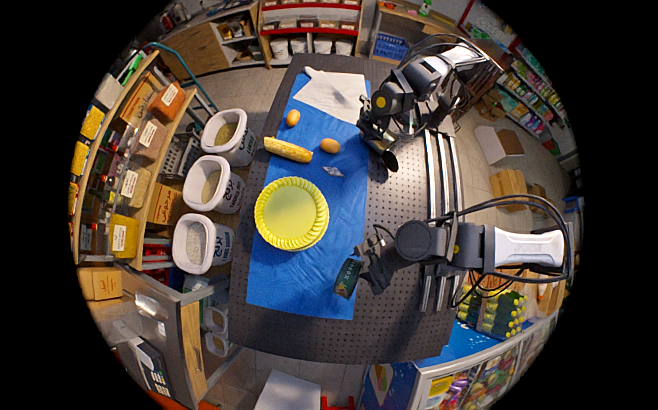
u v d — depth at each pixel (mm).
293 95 693
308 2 930
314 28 1127
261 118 1527
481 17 649
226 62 1514
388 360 478
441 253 183
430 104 661
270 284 536
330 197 598
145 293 376
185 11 740
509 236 173
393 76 311
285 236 502
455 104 495
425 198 603
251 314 513
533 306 569
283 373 1049
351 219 584
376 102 316
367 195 602
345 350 491
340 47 1386
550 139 1538
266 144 574
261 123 1514
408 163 632
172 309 400
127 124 468
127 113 435
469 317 809
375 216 587
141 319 374
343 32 1150
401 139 652
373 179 614
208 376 995
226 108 1567
